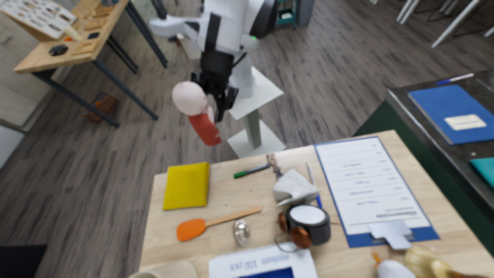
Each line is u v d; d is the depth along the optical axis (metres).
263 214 0.484
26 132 2.140
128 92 1.592
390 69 1.954
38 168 1.820
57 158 1.861
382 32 2.338
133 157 1.746
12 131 2.021
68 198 1.592
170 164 1.649
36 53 1.342
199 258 0.447
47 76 1.382
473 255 0.387
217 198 0.524
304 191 0.437
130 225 1.394
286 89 1.991
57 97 2.454
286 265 0.359
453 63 1.884
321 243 0.359
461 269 0.378
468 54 1.926
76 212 1.511
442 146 0.542
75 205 1.547
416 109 0.625
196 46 0.303
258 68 2.258
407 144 0.651
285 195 0.454
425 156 0.591
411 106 0.634
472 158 0.513
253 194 0.516
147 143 1.820
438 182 0.565
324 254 0.419
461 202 0.512
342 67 2.071
